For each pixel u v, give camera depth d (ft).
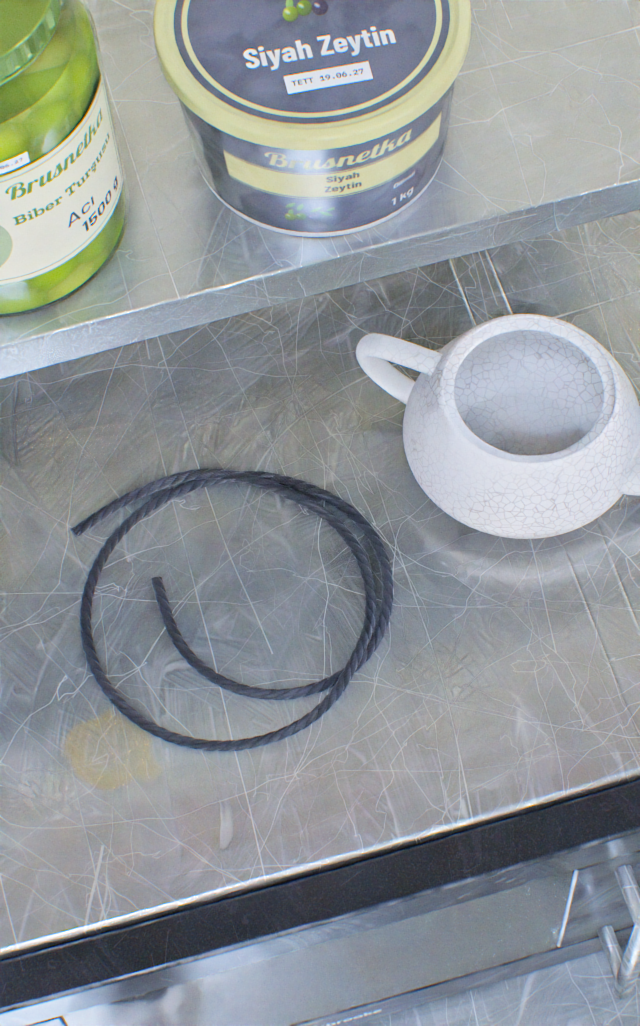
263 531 4.432
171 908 4.138
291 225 3.595
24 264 3.434
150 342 4.607
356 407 4.536
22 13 3.082
